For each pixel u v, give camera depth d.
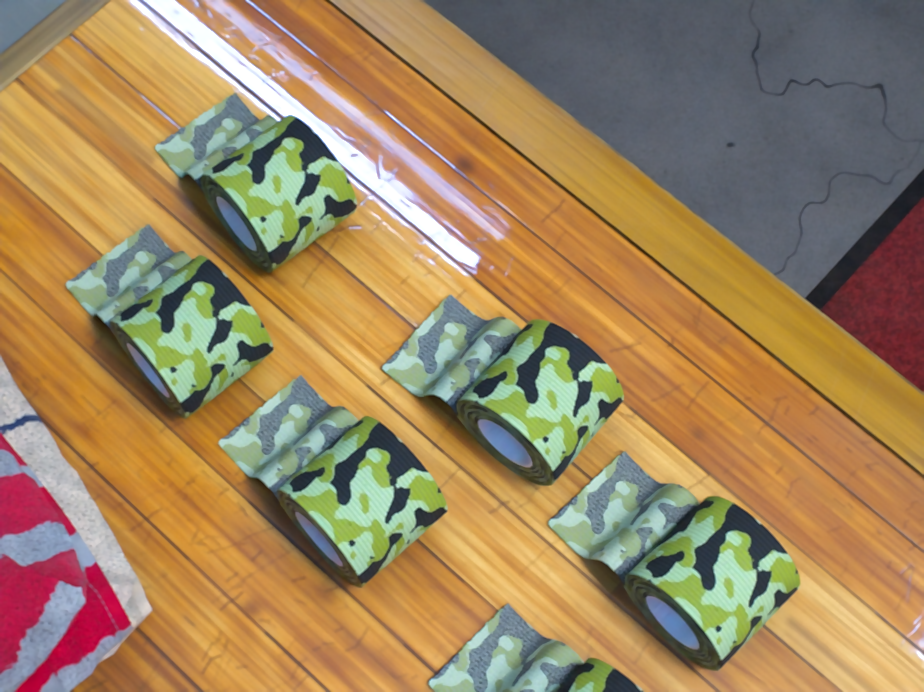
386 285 0.792
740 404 0.770
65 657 0.677
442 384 0.749
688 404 0.770
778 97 1.915
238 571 0.735
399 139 0.824
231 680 0.716
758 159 1.881
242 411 0.765
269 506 0.747
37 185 0.811
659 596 0.689
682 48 1.939
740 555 0.684
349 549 0.689
